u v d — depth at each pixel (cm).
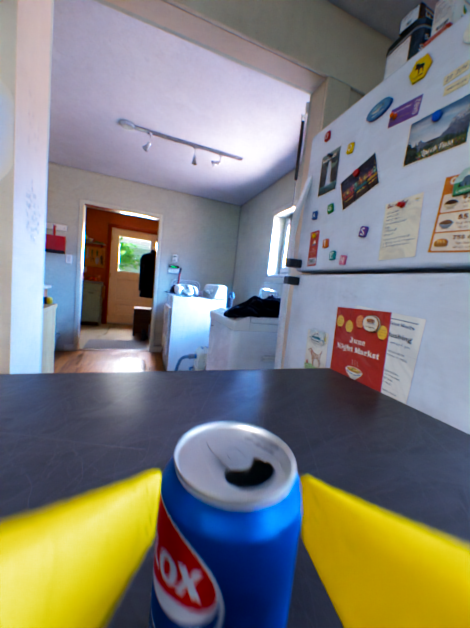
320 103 124.1
